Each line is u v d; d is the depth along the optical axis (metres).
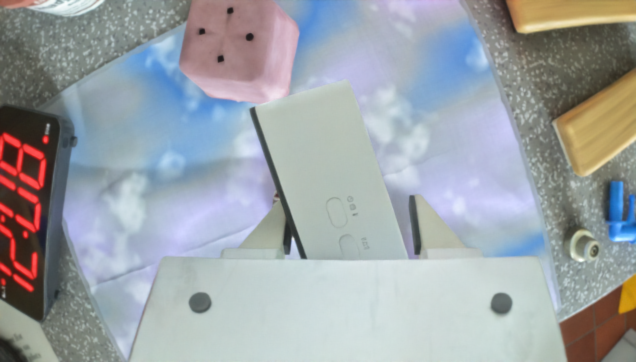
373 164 0.154
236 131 0.307
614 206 0.287
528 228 0.304
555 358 0.094
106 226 0.321
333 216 0.155
